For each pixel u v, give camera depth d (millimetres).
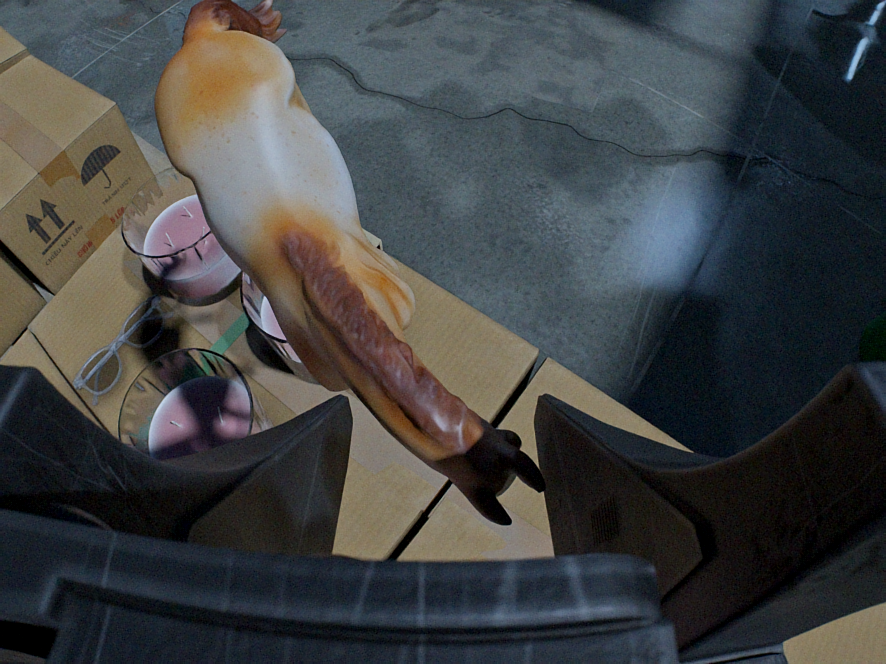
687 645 53
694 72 1772
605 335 1283
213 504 62
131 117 1718
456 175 1514
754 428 1161
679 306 1314
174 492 53
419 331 567
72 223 714
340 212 163
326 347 143
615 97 1679
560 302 1325
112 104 668
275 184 153
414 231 1428
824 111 1711
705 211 1455
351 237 156
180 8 2085
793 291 1331
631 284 1345
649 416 1189
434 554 467
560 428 115
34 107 689
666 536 60
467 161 1538
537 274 1362
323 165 163
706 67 1794
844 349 1244
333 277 141
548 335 1286
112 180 742
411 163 1539
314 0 2013
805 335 1268
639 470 73
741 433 1158
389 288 162
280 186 153
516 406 530
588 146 1566
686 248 1395
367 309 139
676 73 1761
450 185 1498
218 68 147
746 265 1370
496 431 140
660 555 62
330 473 121
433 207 1463
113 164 727
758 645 58
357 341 130
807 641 403
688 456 76
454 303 581
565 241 1407
